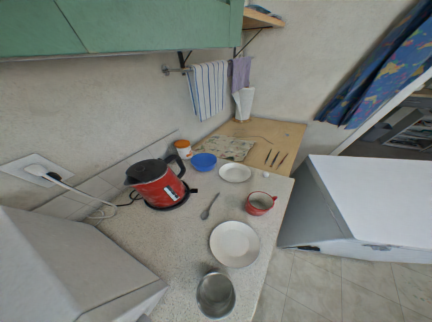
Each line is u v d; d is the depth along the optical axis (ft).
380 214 1.685
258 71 3.005
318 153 3.947
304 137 3.749
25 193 1.102
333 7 1.972
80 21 0.344
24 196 1.105
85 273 0.684
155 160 1.360
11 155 0.956
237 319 0.960
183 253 1.284
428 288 2.894
